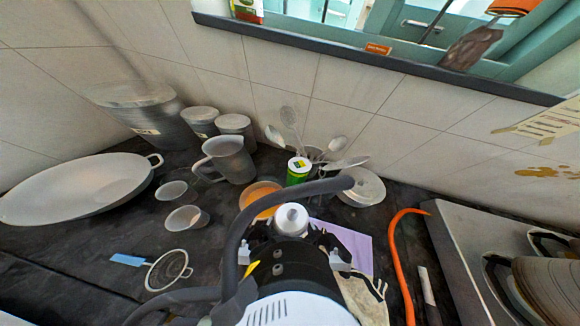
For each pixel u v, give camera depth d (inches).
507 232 15.26
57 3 11.85
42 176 12.20
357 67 10.80
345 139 15.36
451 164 16.48
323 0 14.80
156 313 9.38
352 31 12.08
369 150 18.30
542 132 11.04
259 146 23.20
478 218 16.00
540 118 10.31
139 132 15.92
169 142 17.97
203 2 10.95
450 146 14.46
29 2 10.88
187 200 14.09
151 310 2.10
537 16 10.08
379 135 15.77
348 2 15.94
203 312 9.73
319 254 3.85
